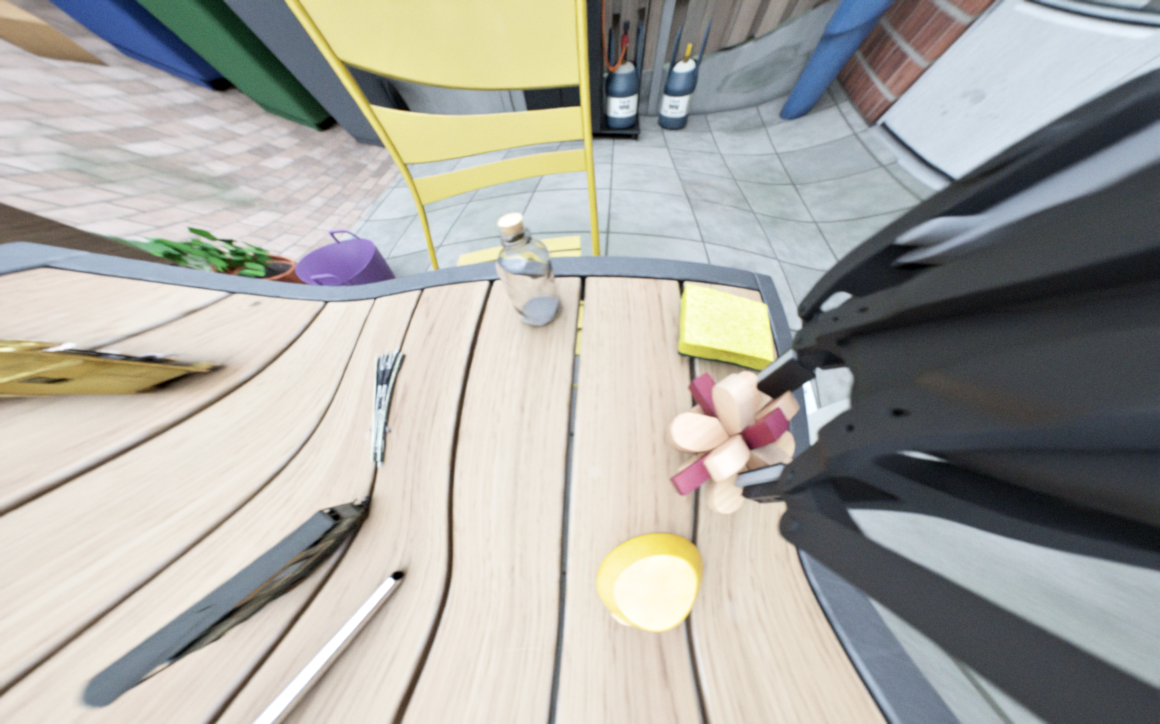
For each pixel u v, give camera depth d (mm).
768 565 146
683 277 249
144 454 202
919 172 1474
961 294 51
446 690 133
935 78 1604
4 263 282
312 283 1006
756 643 133
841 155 1666
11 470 202
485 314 242
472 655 136
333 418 206
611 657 132
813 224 1386
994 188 68
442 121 385
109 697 132
